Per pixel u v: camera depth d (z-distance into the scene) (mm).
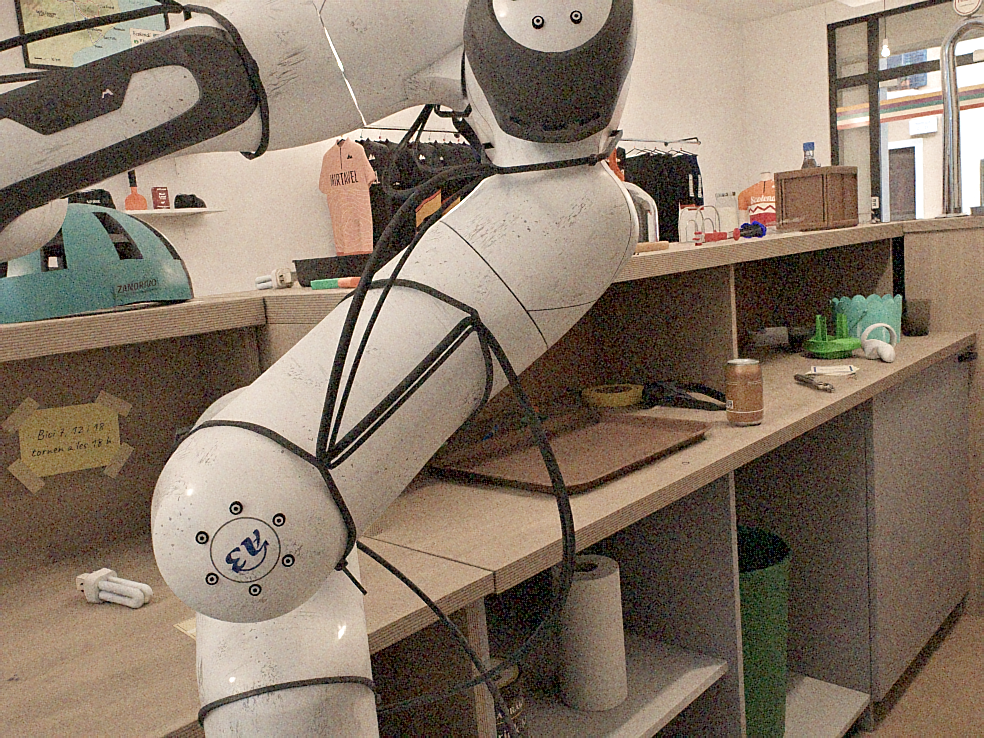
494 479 1285
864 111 8296
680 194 7414
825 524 1991
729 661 1501
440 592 912
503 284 503
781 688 1807
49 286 1016
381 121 5473
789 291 2720
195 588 424
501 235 506
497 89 494
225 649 532
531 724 1360
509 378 498
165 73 491
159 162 4416
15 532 1122
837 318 2200
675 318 1896
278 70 526
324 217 5179
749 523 2126
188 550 418
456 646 993
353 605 568
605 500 1175
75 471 1175
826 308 2648
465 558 1003
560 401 1912
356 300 402
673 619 1568
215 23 510
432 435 513
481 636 1005
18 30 3910
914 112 7997
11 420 1111
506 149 529
